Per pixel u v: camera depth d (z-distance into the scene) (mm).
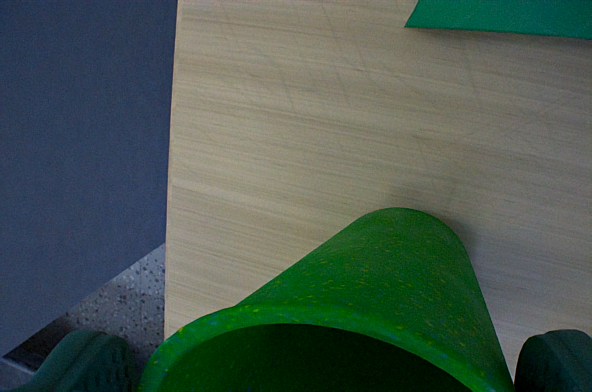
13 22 405
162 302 1180
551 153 153
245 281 208
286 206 191
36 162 465
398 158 171
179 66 187
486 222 168
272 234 197
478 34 150
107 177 575
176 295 223
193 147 196
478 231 169
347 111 172
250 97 182
